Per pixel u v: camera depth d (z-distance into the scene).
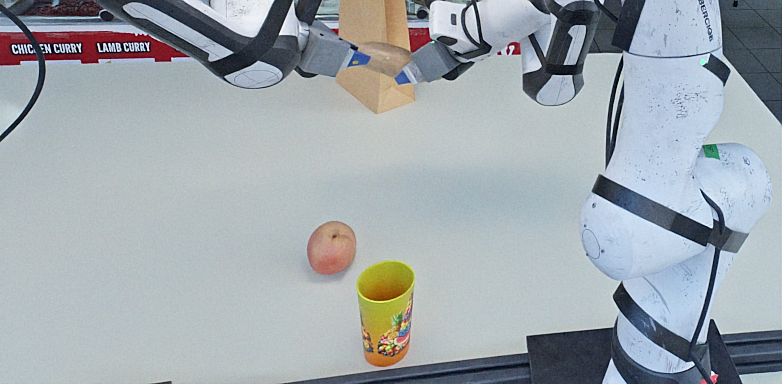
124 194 1.371
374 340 1.033
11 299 1.145
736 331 1.162
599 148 1.609
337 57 1.092
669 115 0.751
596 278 1.241
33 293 1.156
